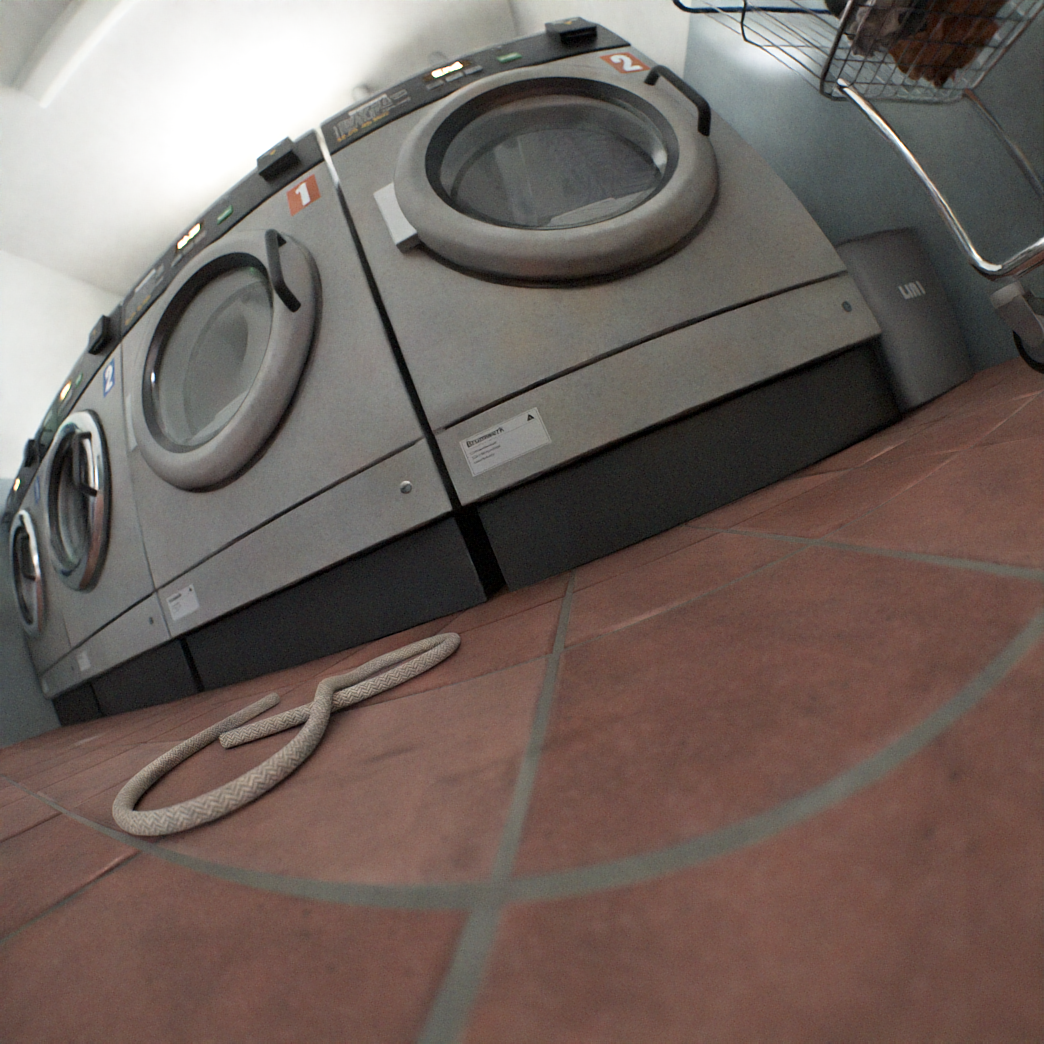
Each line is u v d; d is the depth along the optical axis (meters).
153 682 0.739
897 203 0.415
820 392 0.453
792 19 0.264
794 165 0.634
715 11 0.234
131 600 0.706
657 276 0.471
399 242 0.518
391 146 0.554
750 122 0.655
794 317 0.433
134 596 0.702
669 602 0.211
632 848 0.061
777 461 0.472
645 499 0.512
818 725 0.066
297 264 0.549
